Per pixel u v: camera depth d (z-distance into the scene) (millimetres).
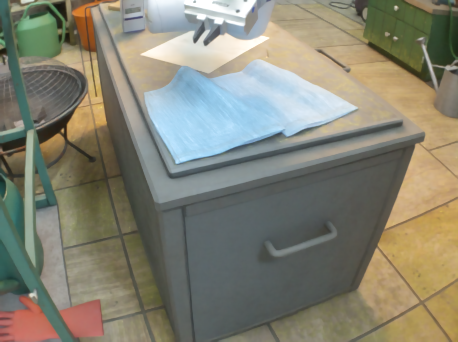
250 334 973
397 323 984
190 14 567
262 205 686
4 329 755
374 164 742
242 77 852
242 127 682
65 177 1441
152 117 711
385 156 742
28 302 823
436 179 1495
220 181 608
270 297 902
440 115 1924
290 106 740
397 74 2304
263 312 938
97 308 841
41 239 1004
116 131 1216
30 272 573
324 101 764
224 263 747
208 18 559
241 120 686
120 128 1026
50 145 1605
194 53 960
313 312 1027
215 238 691
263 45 1021
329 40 2700
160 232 634
